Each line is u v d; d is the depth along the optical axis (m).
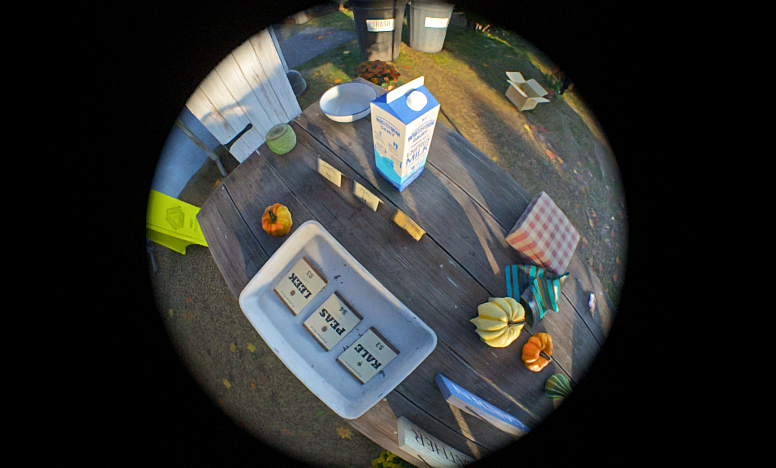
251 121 1.125
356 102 0.583
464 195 0.499
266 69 0.899
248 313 0.382
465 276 0.448
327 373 0.391
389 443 0.340
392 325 0.422
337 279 0.447
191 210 1.059
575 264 0.448
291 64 1.830
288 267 0.454
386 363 0.394
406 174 0.439
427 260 0.458
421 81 0.275
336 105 0.574
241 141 1.175
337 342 0.406
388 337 0.415
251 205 0.498
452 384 0.356
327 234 0.423
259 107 1.091
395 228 0.478
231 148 1.142
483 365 0.393
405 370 0.361
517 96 1.510
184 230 0.981
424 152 0.416
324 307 0.425
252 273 0.450
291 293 0.432
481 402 0.332
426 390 0.381
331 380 0.387
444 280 0.447
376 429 0.353
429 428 0.352
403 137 0.312
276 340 0.387
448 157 0.528
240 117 1.028
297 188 0.507
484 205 0.492
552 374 0.370
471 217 0.484
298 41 2.054
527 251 0.420
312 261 0.457
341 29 2.102
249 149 1.286
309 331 0.411
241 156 1.267
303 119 0.574
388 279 0.448
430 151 0.533
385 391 0.341
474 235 0.472
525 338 0.404
